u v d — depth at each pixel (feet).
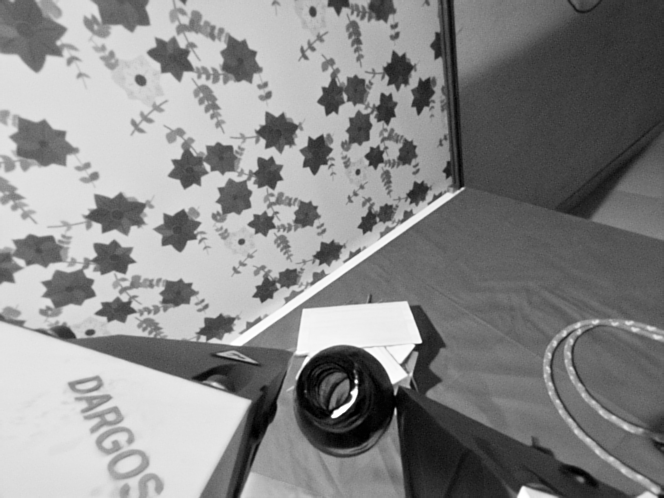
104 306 1.508
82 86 1.162
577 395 1.191
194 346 0.225
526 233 1.913
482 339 1.480
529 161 4.421
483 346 1.453
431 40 1.877
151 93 1.277
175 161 1.421
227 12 1.303
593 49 4.162
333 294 2.030
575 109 4.525
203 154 1.470
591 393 1.182
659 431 1.042
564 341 1.357
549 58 3.744
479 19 2.955
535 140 4.289
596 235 1.738
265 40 1.417
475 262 1.862
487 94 3.420
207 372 0.176
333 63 1.621
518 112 3.840
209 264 1.704
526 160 4.369
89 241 1.369
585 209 5.688
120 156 1.307
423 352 1.523
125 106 1.251
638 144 6.286
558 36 3.671
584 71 4.257
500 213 2.129
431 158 2.277
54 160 1.204
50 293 1.370
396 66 1.823
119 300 1.533
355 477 1.212
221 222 1.646
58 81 1.124
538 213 2.014
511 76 3.512
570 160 5.071
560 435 1.115
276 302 2.054
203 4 1.251
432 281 1.853
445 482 0.189
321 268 2.142
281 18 1.415
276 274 1.965
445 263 1.932
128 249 1.464
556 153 4.738
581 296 1.491
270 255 1.886
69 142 1.206
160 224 1.493
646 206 5.305
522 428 1.165
